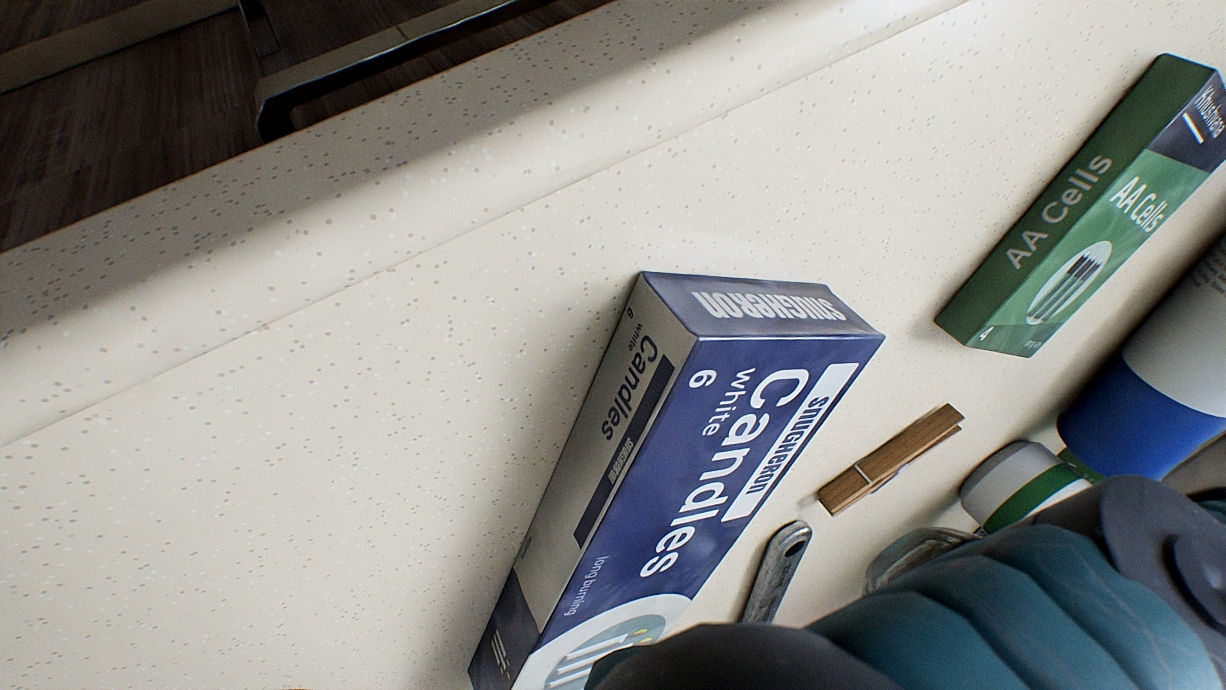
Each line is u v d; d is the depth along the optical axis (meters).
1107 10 0.149
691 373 0.125
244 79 0.306
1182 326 0.307
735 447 0.156
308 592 0.153
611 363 0.143
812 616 0.443
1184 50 0.177
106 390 0.094
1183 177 0.197
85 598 0.122
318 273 0.097
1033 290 0.201
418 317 0.115
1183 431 0.321
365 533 0.149
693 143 0.118
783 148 0.129
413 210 0.098
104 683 0.140
